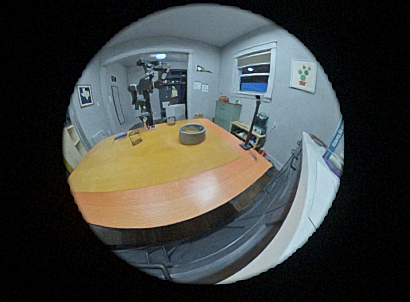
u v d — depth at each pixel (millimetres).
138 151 362
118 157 295
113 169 224
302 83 369
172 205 177
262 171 290
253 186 887
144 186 208
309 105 408
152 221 123
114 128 1444
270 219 89
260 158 365
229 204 713
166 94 3128
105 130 1104
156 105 3233
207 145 450
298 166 194
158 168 287
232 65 1408
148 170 270
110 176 189
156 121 3253
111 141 428
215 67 1788
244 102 1576
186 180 257
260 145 1404
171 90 3145
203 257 63
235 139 533
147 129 636
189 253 101
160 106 3123
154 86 583
